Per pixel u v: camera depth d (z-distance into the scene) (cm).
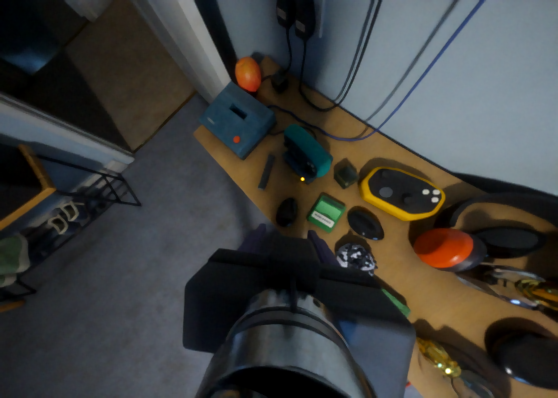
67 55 181.7
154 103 146.1
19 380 120.7
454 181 35.5
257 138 45.7
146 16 89.0
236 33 65.2
